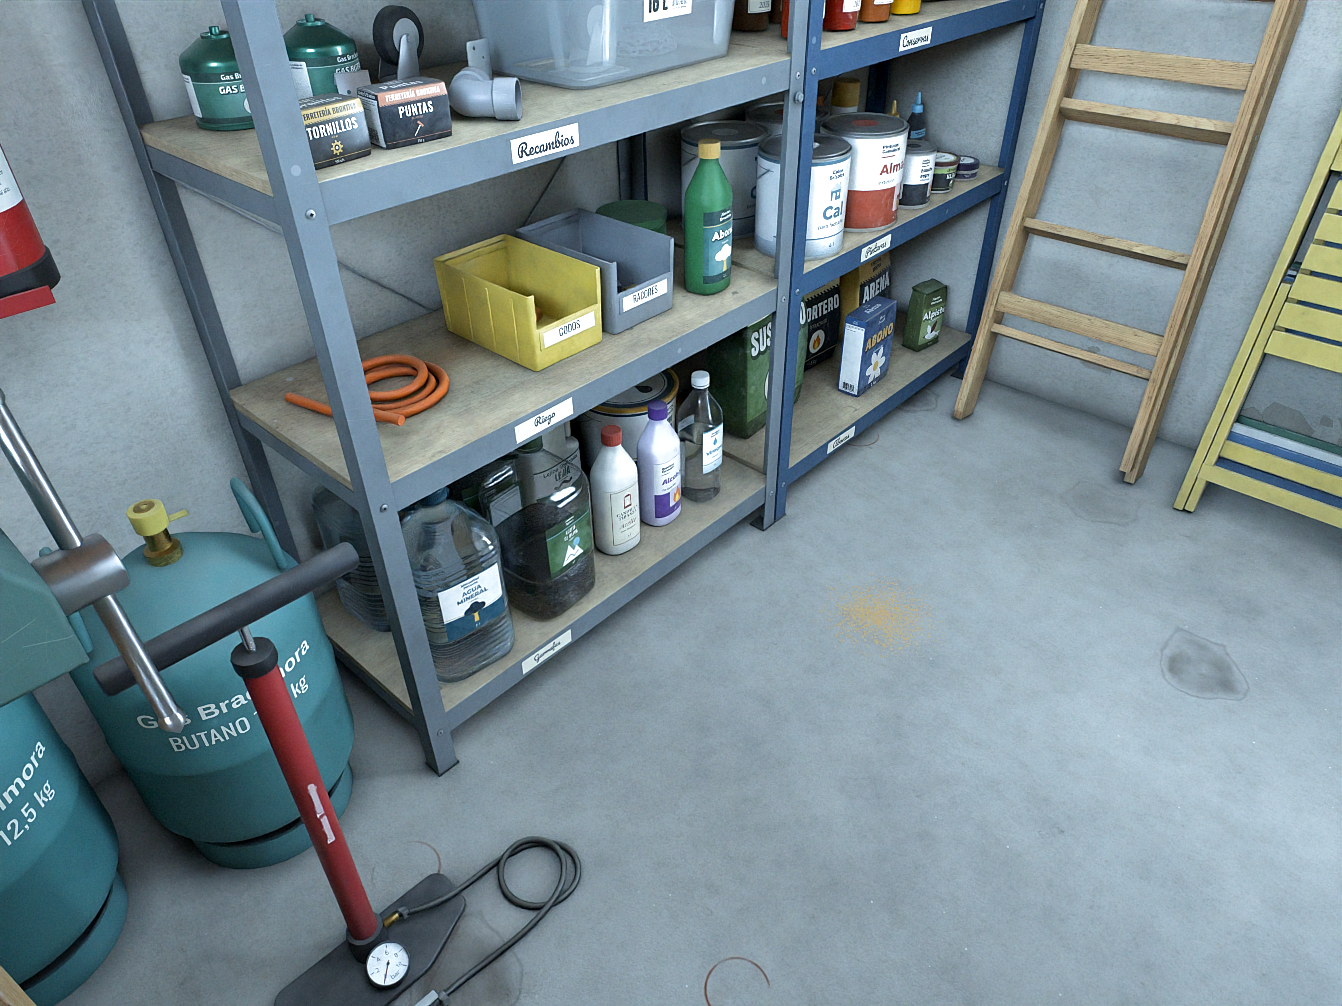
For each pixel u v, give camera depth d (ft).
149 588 3.621
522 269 5.047
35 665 1.383
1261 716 5.057
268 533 3.793
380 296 4.922
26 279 3.206
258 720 3.824
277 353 4.610
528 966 3.999
